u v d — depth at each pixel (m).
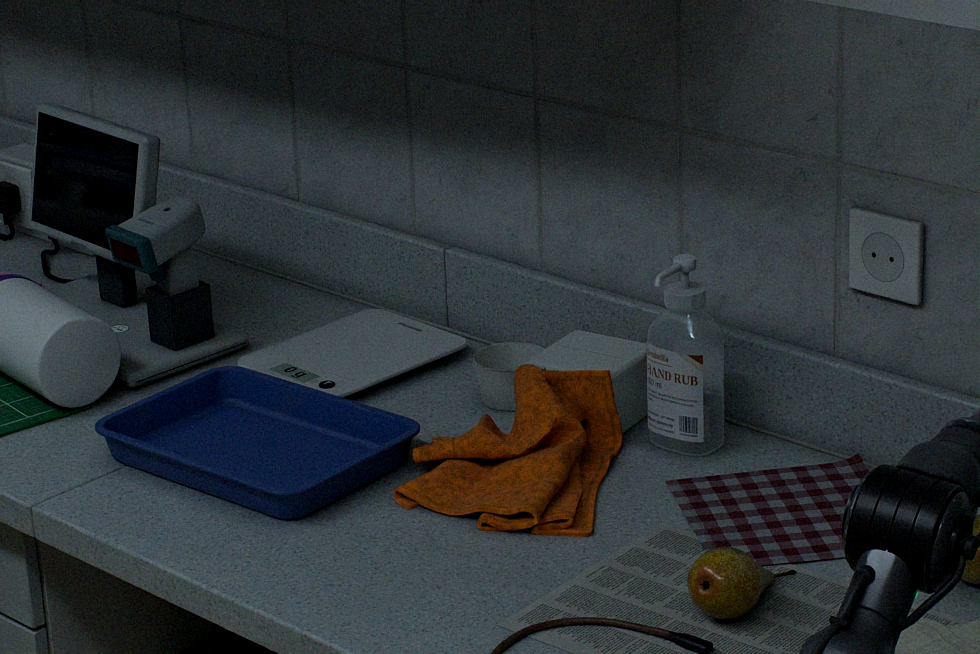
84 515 2.438
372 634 2.185
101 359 2.673
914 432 2.412
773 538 2.323
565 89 2.639
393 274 2.896
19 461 2.566
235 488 2.428
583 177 2.660
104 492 2.486
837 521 2.350
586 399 2.532
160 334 2.785
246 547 2.357
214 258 3.122
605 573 2.273
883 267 2.394
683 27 2.495
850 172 2.401
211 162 3.119
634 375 2.558
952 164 2.312
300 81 2.947
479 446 2.467
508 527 2.356
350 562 2.318
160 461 2.493
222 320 2.918
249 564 2.323
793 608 2.194
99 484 2.504
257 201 3.037
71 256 3.152
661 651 2.133
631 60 2.559
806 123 2.421
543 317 2.737
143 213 2.748
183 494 2.473
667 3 2.501
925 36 2.290
